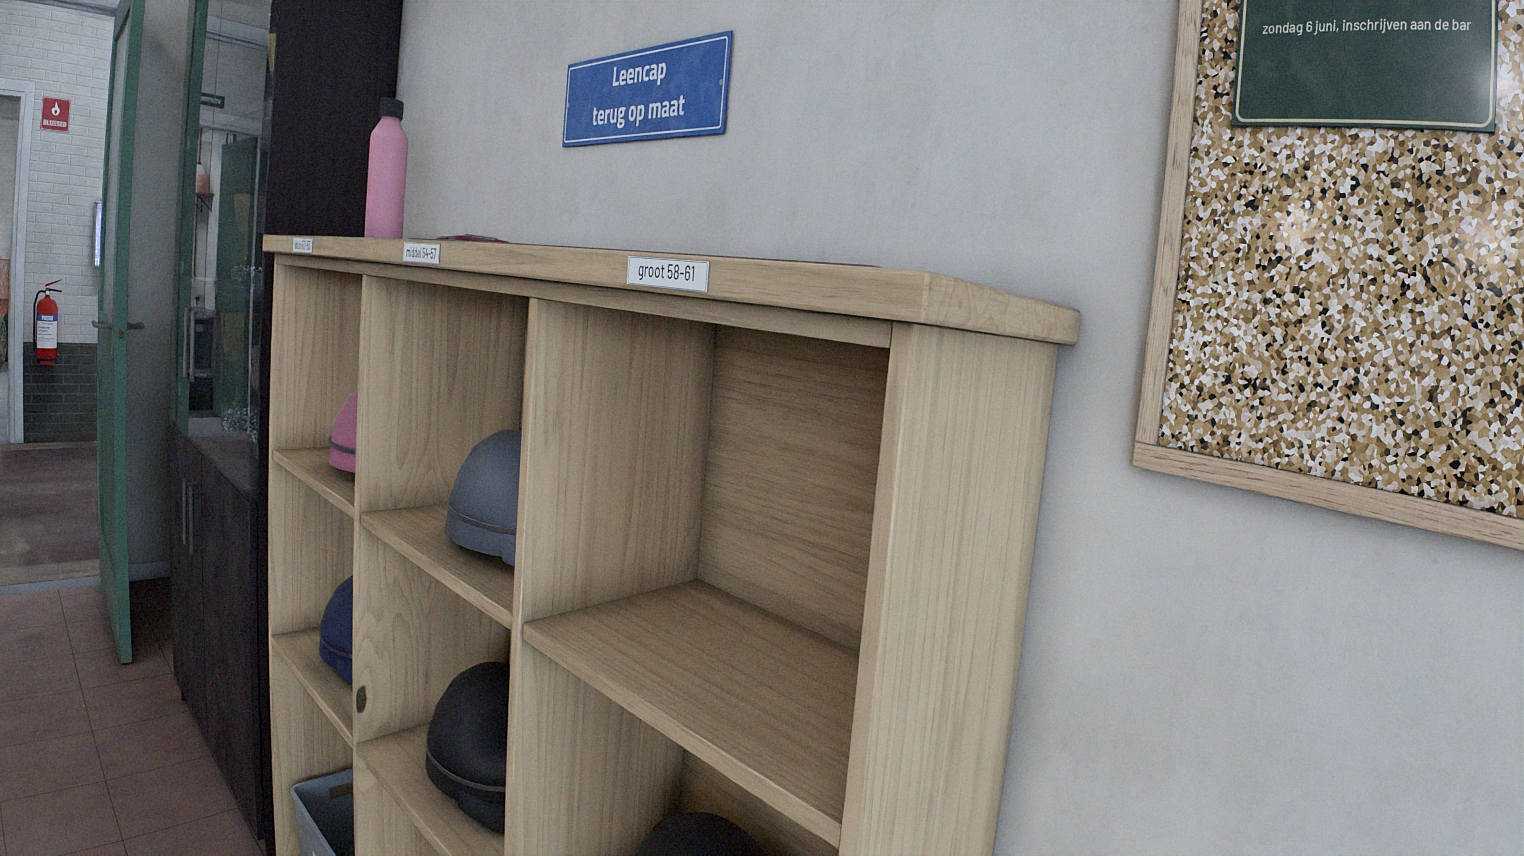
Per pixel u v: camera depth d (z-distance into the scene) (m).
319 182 1.698
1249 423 0.663
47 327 4.849
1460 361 0.556
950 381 0.615
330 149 1.706
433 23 1.679
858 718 0.595
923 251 0.890
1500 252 0.534
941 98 0.872
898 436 0.568
